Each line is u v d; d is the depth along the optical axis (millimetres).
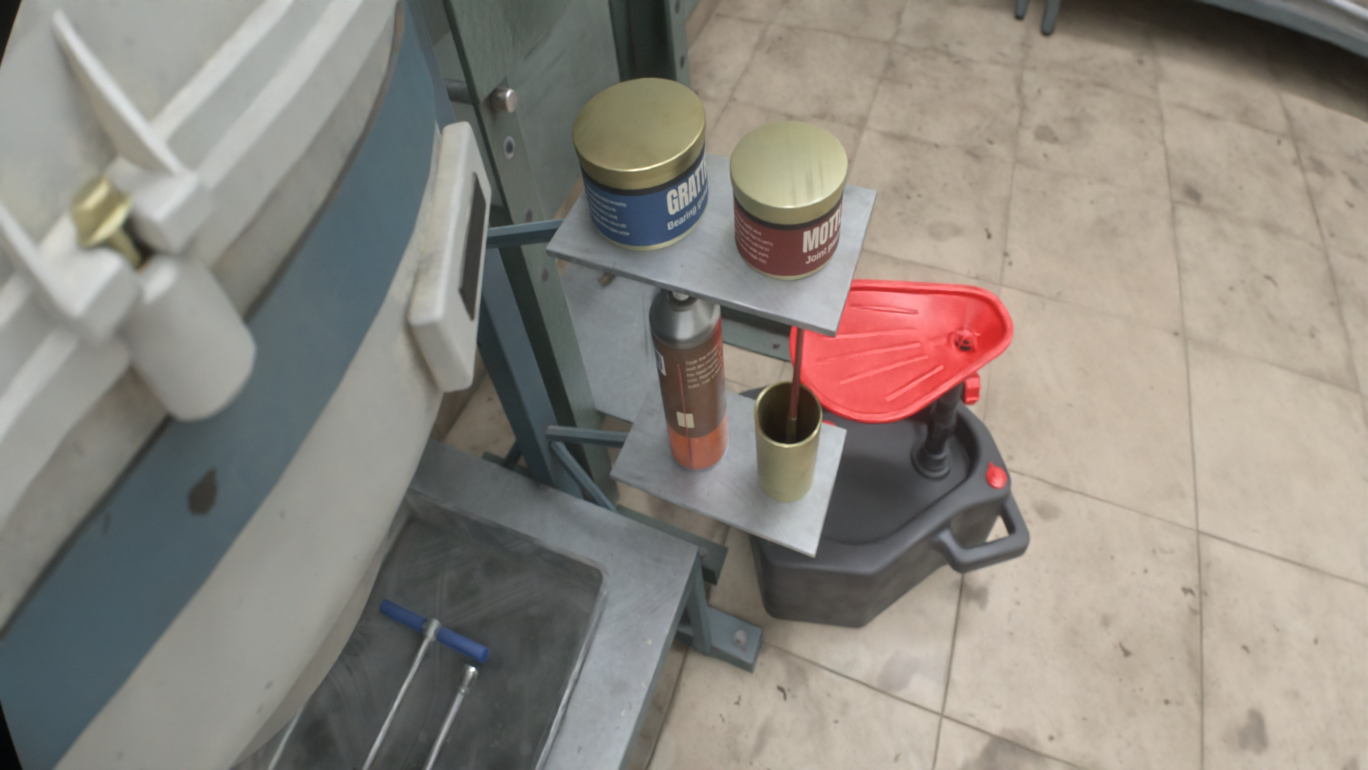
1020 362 1318
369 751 690
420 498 831
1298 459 1148
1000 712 968
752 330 1403
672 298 575
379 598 804
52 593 142
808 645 1046
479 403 1354
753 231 447
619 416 999
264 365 190
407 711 727
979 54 1951
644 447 716
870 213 496
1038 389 1280
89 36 127
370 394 245
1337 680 926
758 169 443
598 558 820
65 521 145
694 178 474
